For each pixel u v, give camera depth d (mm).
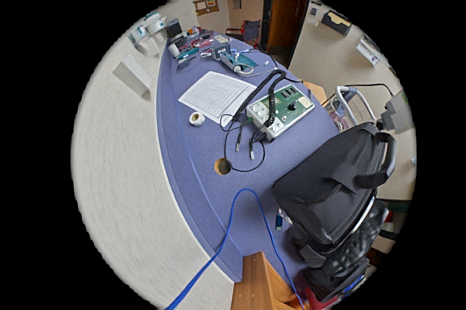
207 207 228
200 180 264
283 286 161
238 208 248
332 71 667
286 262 205
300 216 110
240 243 228
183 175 202
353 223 94
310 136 276
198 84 332
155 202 114
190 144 284
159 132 188
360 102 561
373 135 81
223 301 57
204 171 268
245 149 275
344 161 96
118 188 60
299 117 244
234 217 244
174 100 320
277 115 245
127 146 95
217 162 289
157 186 135
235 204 250
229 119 293
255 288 95
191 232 147
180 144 252
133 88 110
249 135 282
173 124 252
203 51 401
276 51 1497
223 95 312
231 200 253
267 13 527
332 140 214
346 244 133
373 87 295
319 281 100
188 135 290
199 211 187
